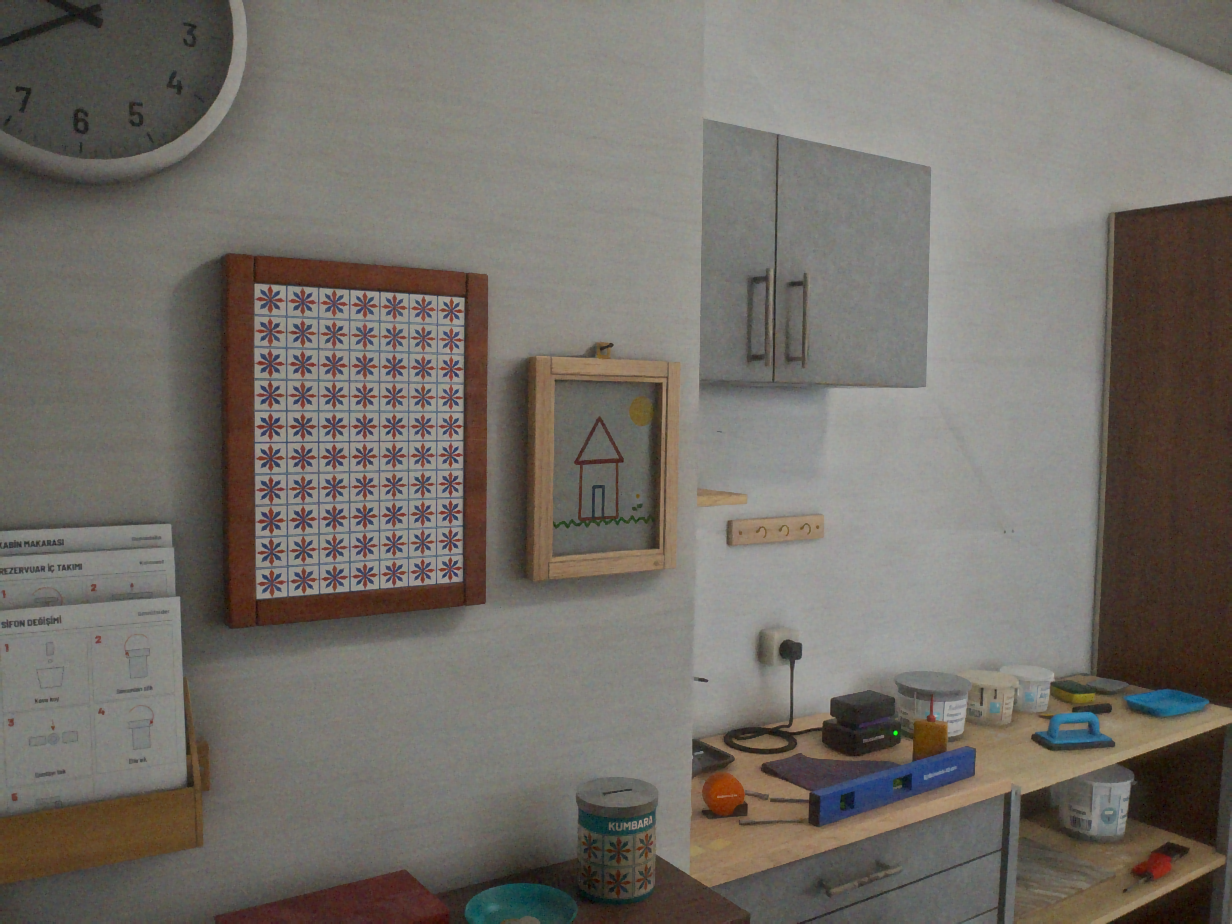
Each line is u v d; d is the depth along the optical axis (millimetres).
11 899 865
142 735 869
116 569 879
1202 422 2514
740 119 2010
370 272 985
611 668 1194
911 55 2263
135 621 868
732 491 2053
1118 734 2212
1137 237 2643
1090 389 2705
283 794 992
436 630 1071
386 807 1052
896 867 1630
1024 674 2386
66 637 838
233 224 937
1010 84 2457
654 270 1194
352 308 981
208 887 957
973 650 2498
